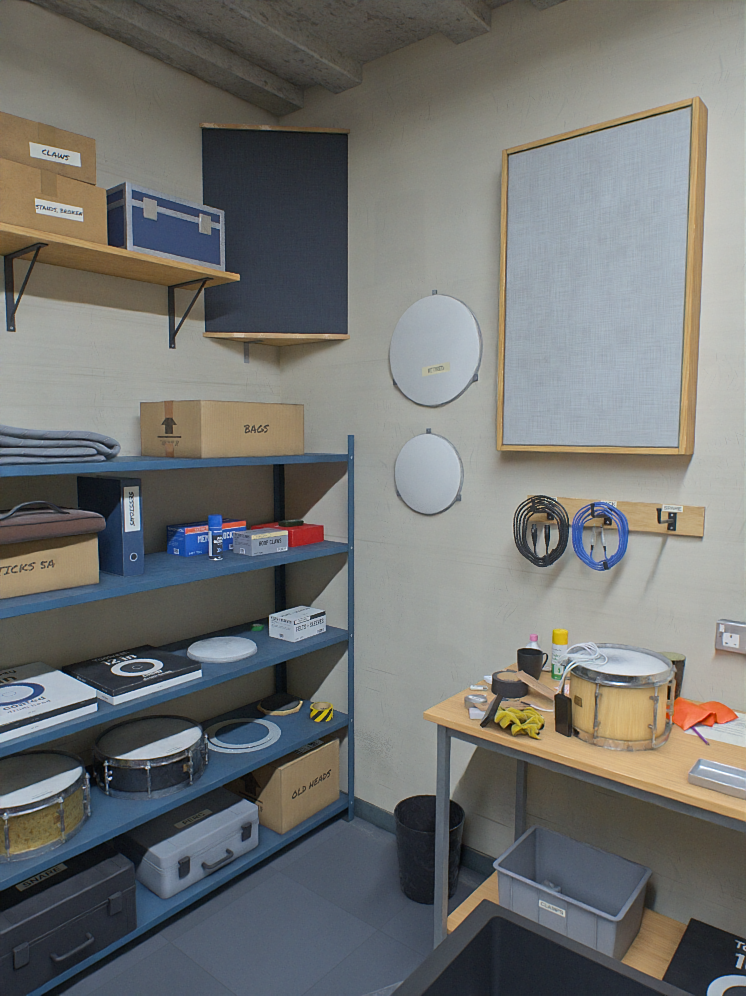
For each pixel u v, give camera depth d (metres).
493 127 2.392
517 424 2.323
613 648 1.995
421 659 2.776
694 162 1.902
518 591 2.473
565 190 2.152
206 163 2.763
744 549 1.991
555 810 2.444
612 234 2.070
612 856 2.124
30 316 2.286
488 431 2.501
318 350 3.005
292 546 2.825
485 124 2.411
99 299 2.470
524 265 2.261
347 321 2.881
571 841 2.209
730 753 1.738
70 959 2.032
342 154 2.810
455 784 2.716
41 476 2.353
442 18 2.296
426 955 2.237
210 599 2.949
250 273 2.824
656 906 2.234
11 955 1.890
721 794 1.539
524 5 2.282
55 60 2.283
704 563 2.064
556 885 2.226
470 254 2.491
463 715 1.980
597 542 2.272
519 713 1.901
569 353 2.187
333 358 2.952
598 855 2.153
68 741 2.491
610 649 1.980
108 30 2.360
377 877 2.640
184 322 2.754
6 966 1.883
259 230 2.810
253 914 2.428
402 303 2.700
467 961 1.277
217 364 2.893
